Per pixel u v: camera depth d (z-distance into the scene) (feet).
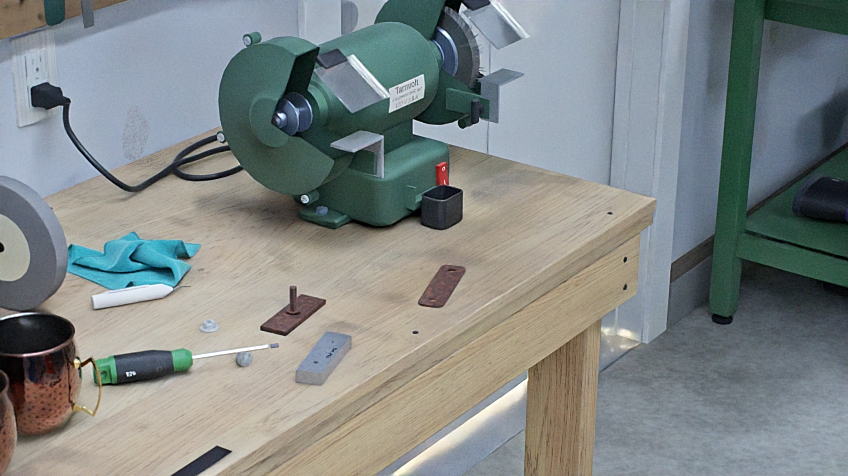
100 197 7.250
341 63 6.481
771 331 12.732
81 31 7.282
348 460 5.877
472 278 6.563
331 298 6.394
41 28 7.096
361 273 6.594
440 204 6.918
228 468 5.326
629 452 11.149
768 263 12.456
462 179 7.472
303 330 6.155
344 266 6.650
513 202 7.244
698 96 12.301
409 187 6.955
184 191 7.319
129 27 7.507
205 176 7.415
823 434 11.381
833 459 11.095
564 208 7.190
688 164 12.444
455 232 6.955
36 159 7.253
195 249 6.764
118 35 7.465
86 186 7.359
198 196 7.270
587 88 11.619
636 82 11.847
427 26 7.278
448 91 7.288
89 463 5.325
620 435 11.344
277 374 5.856
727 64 12.573
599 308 7.135
